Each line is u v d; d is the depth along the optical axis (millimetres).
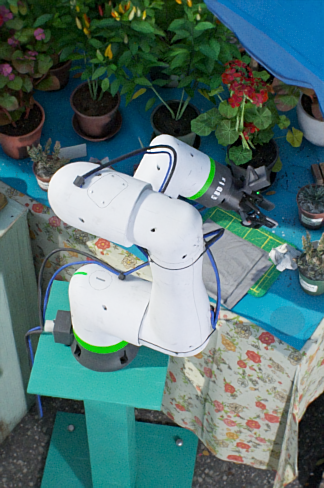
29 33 3045
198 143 3276
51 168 3168
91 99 3243
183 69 3340
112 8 3102
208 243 2429
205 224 3134
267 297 3029
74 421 3656
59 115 3348
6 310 3234
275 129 3323
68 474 3563
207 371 3161
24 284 3251
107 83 3171
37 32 3042
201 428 3371
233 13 2469
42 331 2920
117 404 2840
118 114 3326
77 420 3658
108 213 2341
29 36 3029
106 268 2732
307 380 3056
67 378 2867
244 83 3057
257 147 3154
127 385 2858
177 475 3562
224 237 3117
